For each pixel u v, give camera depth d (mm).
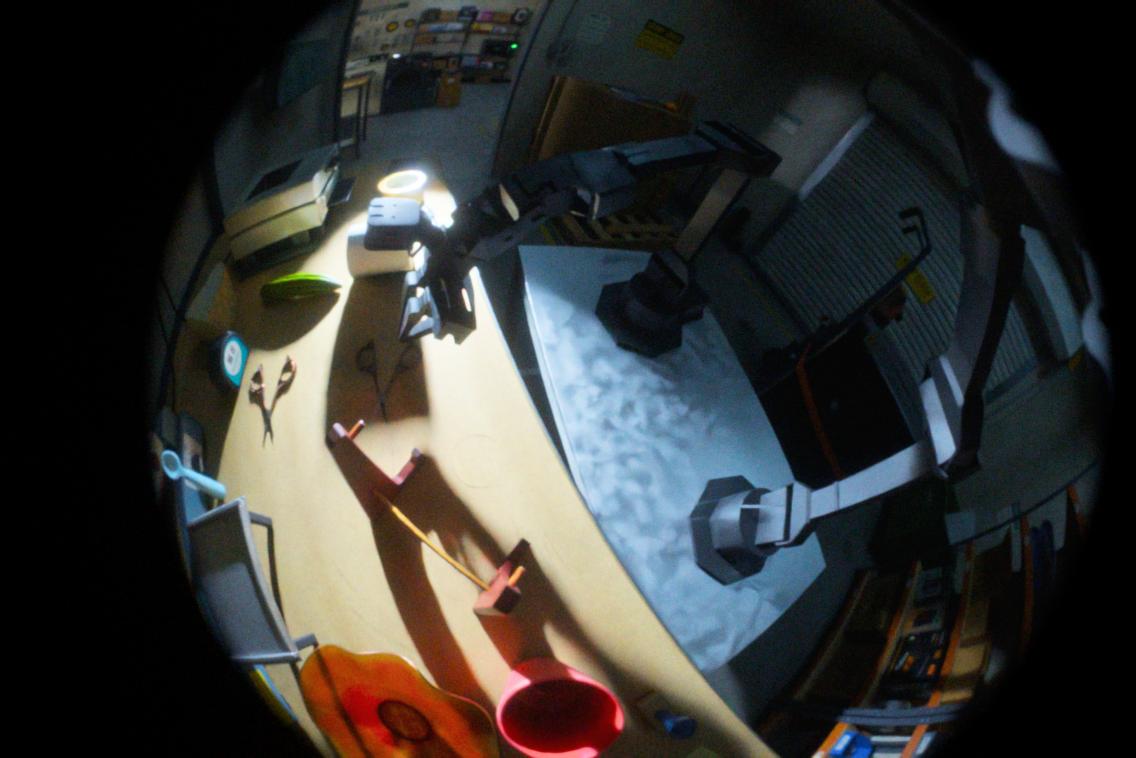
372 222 154
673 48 1477
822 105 1656
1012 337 1007
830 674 928
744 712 865
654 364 638
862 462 1130
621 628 279
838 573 1537
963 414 131
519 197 220
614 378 581
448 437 312
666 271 576
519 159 2048
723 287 2491
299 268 284
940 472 189
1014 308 928
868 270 2070
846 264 2217
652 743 193
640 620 292
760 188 2626
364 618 166
